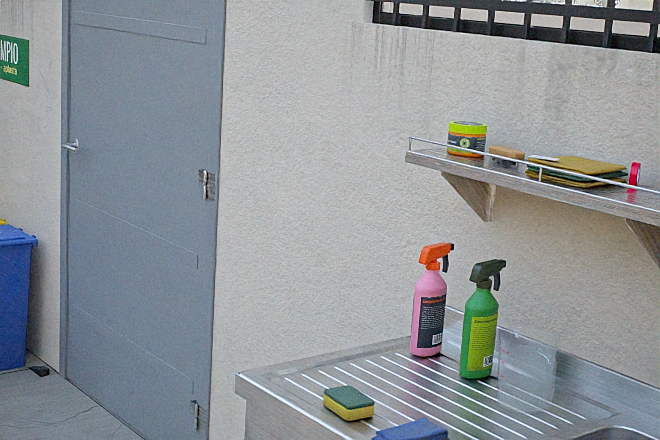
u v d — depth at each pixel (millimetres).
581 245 2241
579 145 2222
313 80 2929
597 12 2162
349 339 2902
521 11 2321
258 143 3170
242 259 3296
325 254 2955
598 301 2218
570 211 2257
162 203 3671
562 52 2237
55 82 4291
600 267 2207
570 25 2258
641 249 2122
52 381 4420
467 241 2509
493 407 2131
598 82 2170
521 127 2345
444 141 2541
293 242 3072
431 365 2347
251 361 3306
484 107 2428
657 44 2089
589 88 2189
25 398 4230
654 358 2120
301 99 2981
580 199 1983
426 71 2570
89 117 4070
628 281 2154
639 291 2135
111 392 4126
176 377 3693
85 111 4093
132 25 3726
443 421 2039
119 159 3900
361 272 2835
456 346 2483
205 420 3538
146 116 3708
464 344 2255
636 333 2149
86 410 4152
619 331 2182
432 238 2604
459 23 2495
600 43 2196
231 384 3412
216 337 3461
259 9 3106
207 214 3416
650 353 2127
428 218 2609
